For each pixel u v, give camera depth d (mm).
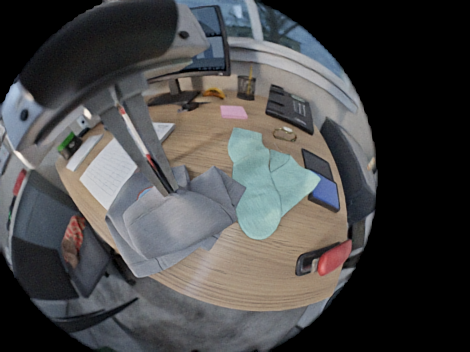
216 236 136
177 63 53
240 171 178
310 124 189
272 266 96
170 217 131
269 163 184
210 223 116
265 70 262
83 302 423
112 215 157
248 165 175
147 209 140
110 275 673
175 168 215
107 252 416
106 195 204
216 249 131
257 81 330
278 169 166
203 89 493
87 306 401
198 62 267
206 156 222
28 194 322
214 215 114
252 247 120
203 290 102
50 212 528
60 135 326
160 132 282
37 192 409
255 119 268
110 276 668
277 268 91
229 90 440
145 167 79
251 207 147
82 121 491
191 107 335
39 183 491
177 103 378
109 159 270
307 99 232
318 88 141
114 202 176
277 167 172
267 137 221
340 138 129
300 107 210
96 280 321
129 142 65
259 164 174
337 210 75
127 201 173
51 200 541
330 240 64
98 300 490
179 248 126
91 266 355
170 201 122
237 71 336
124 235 146
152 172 84
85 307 381
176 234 128
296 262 81
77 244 416
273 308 51
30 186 342
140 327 345
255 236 126
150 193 135
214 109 330
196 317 411
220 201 151
